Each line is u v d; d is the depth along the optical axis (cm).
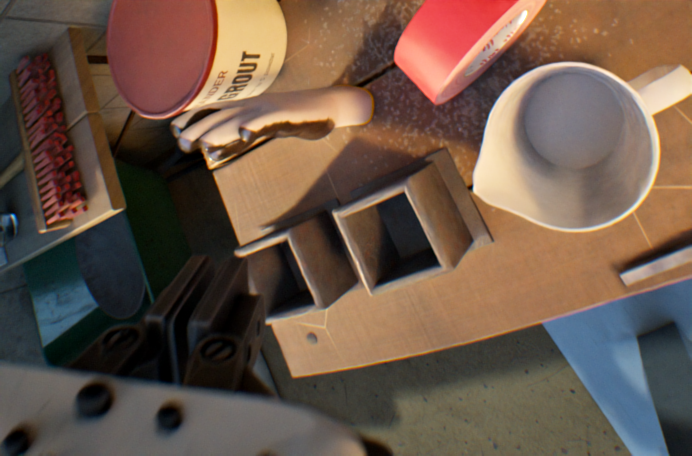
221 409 6.4
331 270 46.1
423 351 43.4
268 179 57.8
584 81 38.8
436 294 43.8
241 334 11.0
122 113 128.8
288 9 59.3
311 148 54.9
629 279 33.5
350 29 53.9
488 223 42.2
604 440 93.7
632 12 37.5
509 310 39.5
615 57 37.9
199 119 36.9
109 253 148.8
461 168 44.6
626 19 37.7
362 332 47.6
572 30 40.4
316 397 138.1
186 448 5.7
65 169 70.4
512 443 104.1
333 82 54.3
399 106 49.3
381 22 51.8
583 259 36.8
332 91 47.6
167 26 49.7
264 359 151.9
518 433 103.7
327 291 43.7
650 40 36.4
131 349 9.6
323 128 41.0
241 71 51.4
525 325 38.5
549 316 37.5
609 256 35.6
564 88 39.7
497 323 39.9
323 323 50.5
